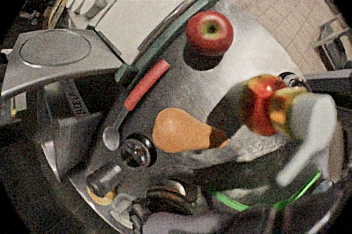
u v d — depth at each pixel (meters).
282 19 0.655
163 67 0.191
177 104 0.209
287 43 0.717
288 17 0.612
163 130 0.150
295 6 0.499
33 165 0.155
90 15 0.196
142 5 0.157
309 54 0.630
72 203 0.208
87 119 0.206
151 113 0.225
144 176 0.262
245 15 0.144
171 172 0.238
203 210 0.239
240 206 0.181
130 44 0.177
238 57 0.167
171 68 0.200
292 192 0.164
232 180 0.205
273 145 0.172
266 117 0.068
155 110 0.222
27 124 0.197
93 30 0.197
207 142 0.165
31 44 0.050
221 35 0.118
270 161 0.177
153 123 0.228
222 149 0.201
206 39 0.124
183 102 0.205
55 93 0.145
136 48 0.175
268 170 0.180
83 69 0.114
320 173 0.128
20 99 0.149
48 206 0.117
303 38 0.611
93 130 0.264
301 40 0.631
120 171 0.274
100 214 0.249
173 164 0.232
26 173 0.108
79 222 0.172
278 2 0.592
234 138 0.192
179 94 0.205
